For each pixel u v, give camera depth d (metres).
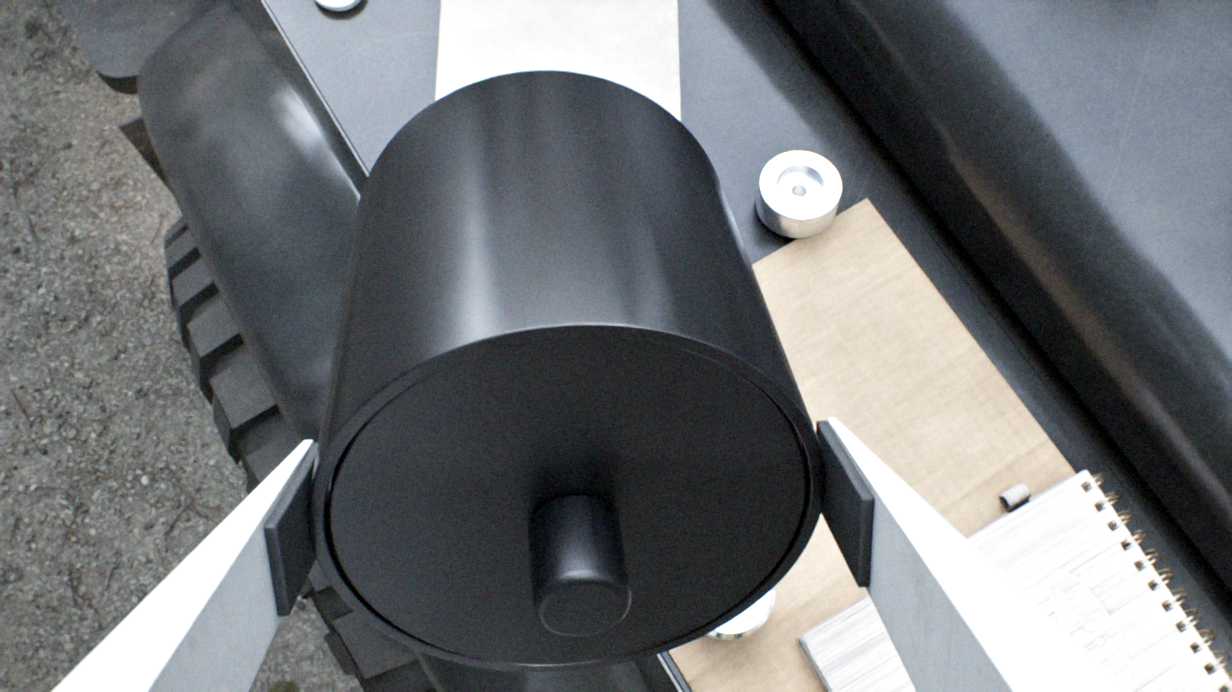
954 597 0.127
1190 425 0.372
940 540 0.141
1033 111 0.385
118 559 1.389
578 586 0.161
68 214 1.548
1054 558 0.375
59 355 1.476
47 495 1.411
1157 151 0.380
